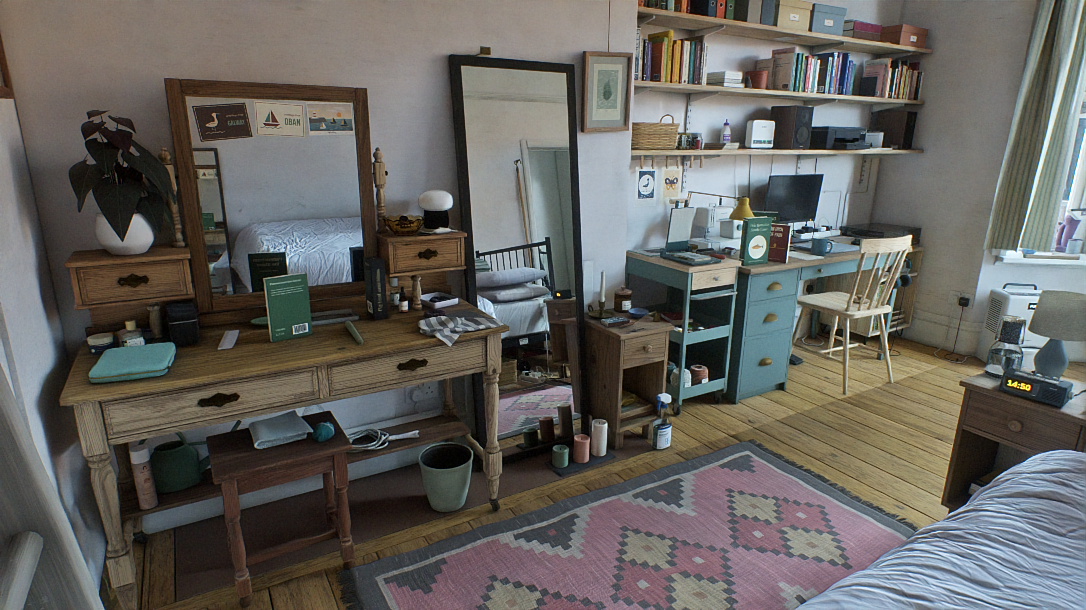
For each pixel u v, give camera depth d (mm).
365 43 2139
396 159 2289
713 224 3382
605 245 2889
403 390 2528
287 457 1767
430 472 2203
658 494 2390
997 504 1289
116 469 2053
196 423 1673
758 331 3176
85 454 1551
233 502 1712
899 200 4268
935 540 1171
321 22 2053
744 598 1855
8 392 545
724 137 3445
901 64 3900
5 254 1412
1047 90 3460
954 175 3946
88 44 1759
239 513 1728
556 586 1898
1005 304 3670
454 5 2265
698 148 3091
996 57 3666
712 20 2976
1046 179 3658
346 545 1933
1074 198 3870
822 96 3514
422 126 2310
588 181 2754
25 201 1667
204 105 1854
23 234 1596
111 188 1634
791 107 3466
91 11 1746
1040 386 1887
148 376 1604
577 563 1999
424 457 2314
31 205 1727
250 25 1951
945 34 3887
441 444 2369
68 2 1716
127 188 1649
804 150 3470
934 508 2337
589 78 2598
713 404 3225
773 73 3435
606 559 2021
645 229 3393
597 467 2598
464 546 2075
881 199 4376
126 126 1687
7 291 1386
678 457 2686
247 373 1687
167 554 2030
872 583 1050
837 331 4474
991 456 2280
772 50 3468
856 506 2331
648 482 2475
